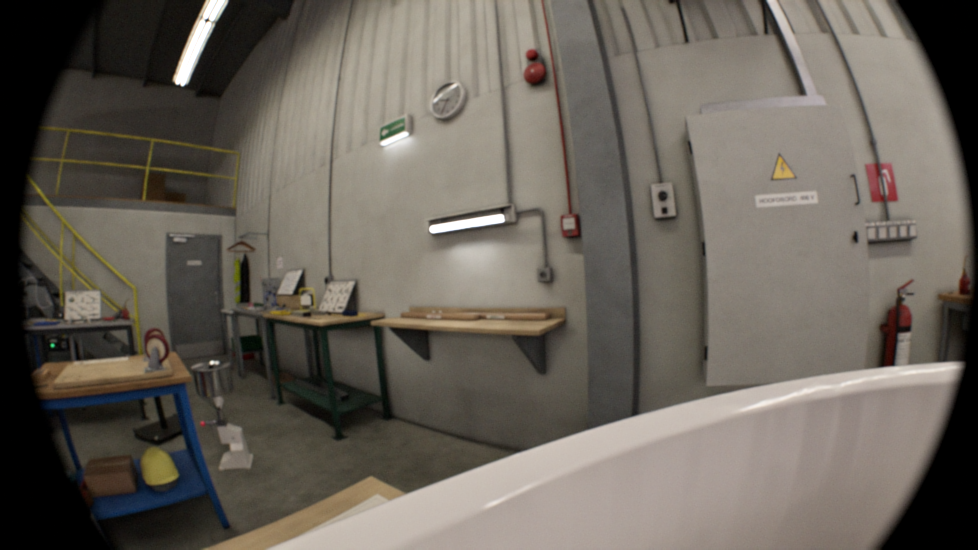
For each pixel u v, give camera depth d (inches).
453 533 2.28
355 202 111.09
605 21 65.73
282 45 169.42
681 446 3.43
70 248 84.40
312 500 52.37
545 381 74.93
